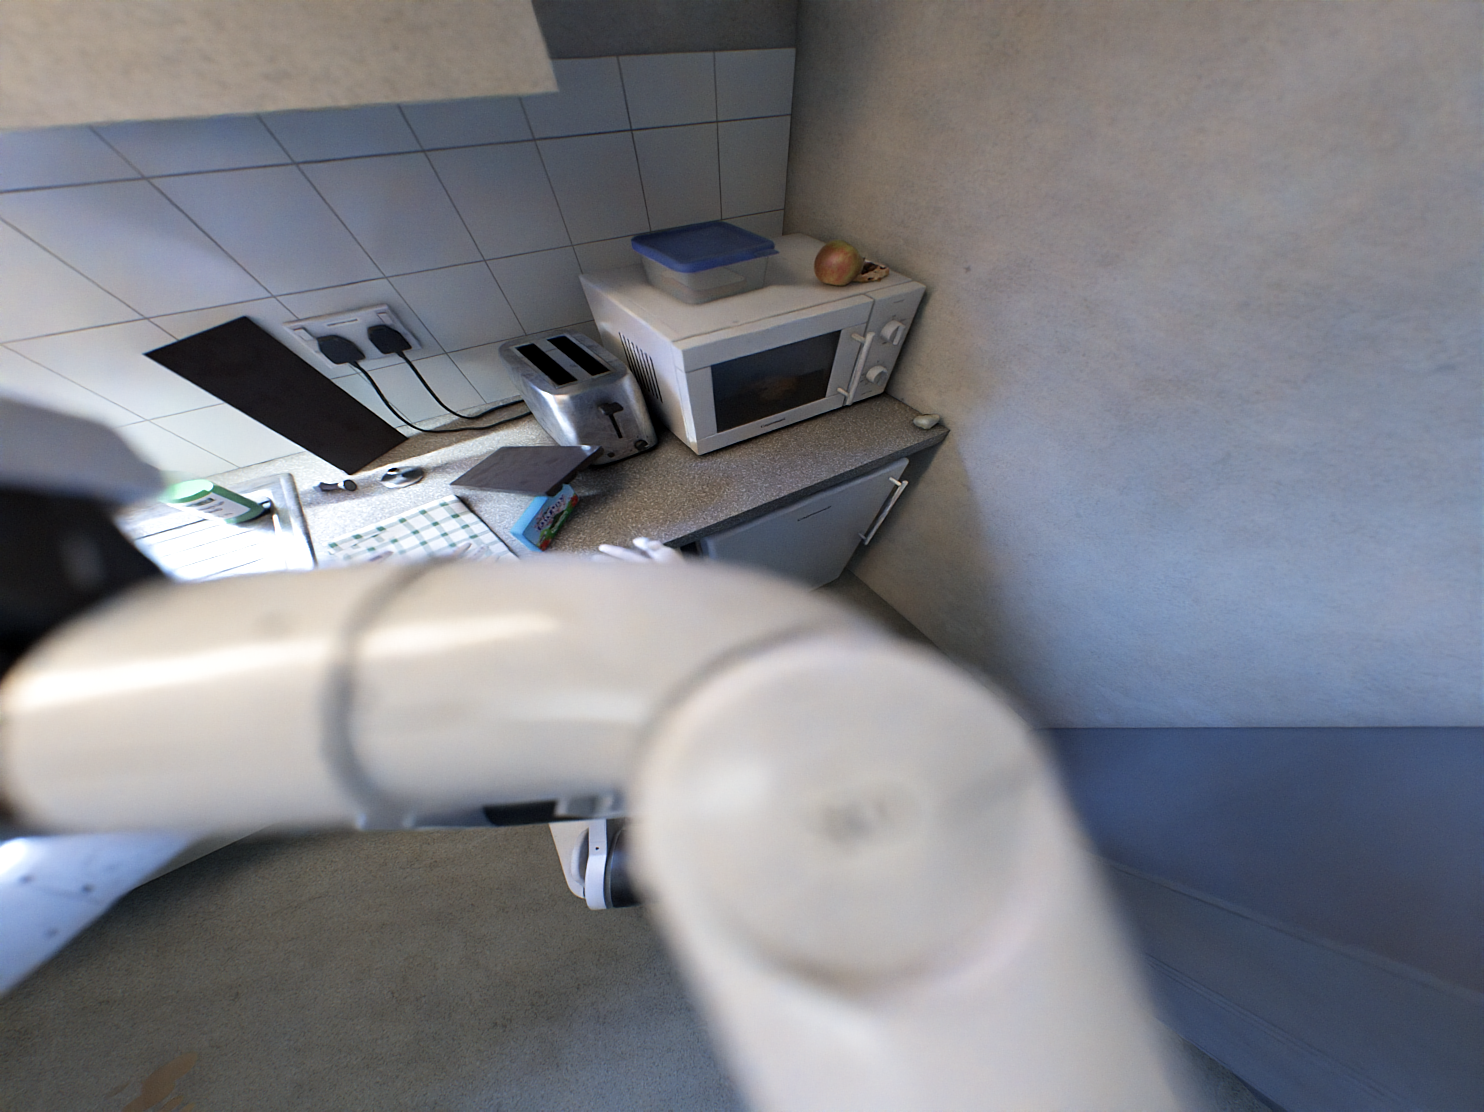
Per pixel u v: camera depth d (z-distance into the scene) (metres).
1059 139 0.495
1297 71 0.360
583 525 0.714
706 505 0.743
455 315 0.741
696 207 0.778
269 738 0.088
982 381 0.754
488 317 0.769
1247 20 0.363
